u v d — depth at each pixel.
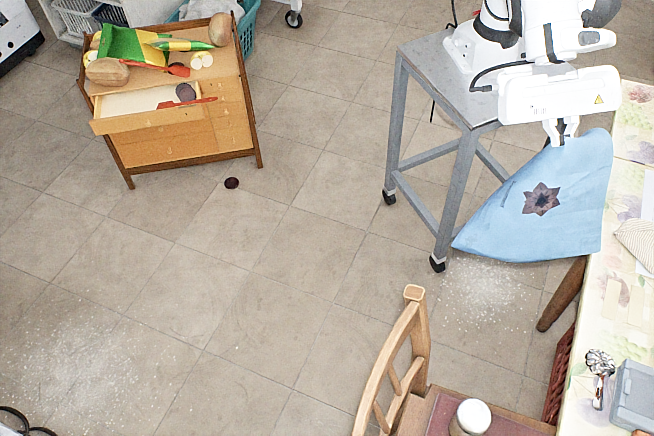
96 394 1.712
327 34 2.821
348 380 1.712
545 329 1.759
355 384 1.704
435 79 1.459
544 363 1.724
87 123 2.471
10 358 1.795
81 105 2.548
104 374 1.751
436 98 1.461
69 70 2.711
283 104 2.505
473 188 2.166
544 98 0.857
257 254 2.010
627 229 1.121
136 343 1.812
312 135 2.377
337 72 2.632
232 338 1.811
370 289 1.906
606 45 0.819
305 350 1.777
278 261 1.989
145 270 1.984
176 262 2.001
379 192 2.170
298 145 2.343
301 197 2.168
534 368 1.716
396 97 1.682
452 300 1.869
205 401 1.687
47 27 2.944
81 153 2.357
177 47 1.783
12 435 0.907
